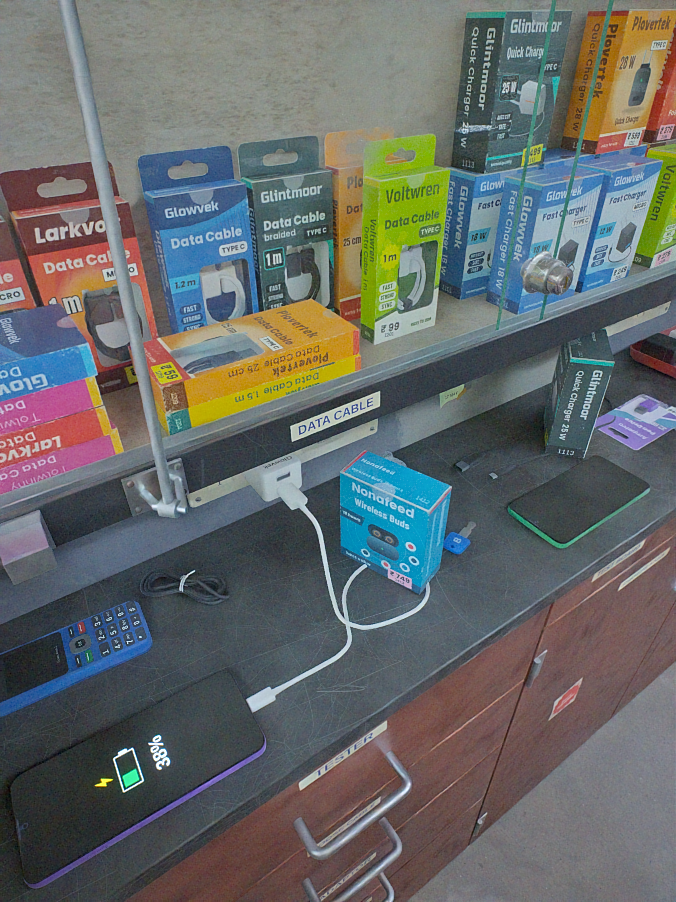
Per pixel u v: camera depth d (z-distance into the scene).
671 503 0.619
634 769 1.127
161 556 0.565
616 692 1.010
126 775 0.392
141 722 0.422
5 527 0.298
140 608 0.502
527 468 0.670
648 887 0.975
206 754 0.403
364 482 0.491
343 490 0.513
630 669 0.974
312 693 0.449
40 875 0.346
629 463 0.675
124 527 0.531
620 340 0.887
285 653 0.478
